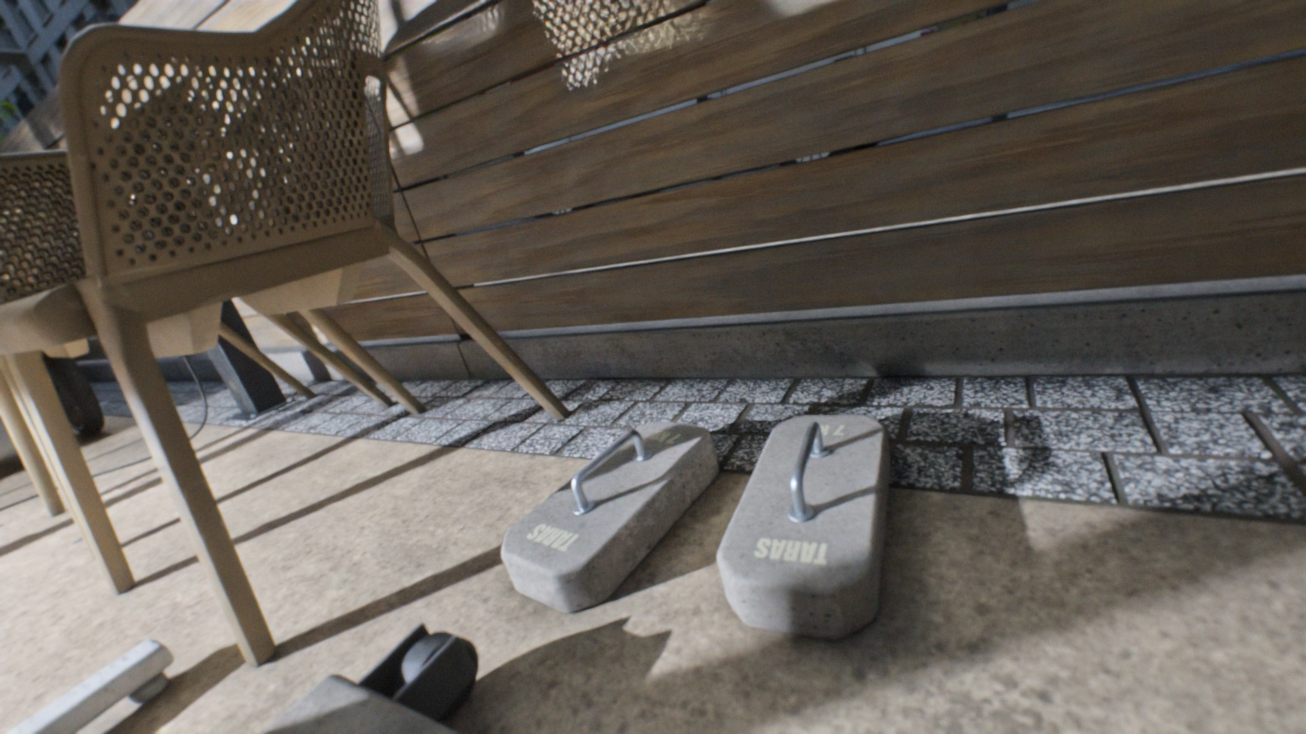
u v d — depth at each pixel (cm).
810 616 48.1
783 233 92.4
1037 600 47.8
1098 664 41.6
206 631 70.9
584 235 111.7
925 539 57.4
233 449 139.6
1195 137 64.5
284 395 180.7
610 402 110.8
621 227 106.8
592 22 92.1
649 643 53.0
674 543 66.0
